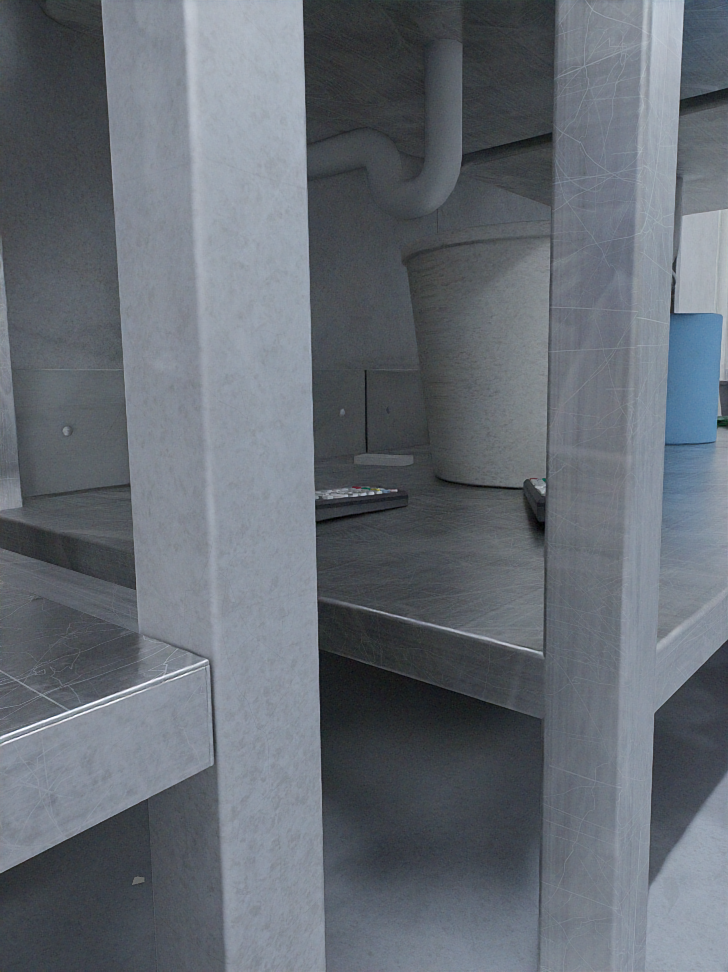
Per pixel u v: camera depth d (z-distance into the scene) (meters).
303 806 0.225
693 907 0.435
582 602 0.288
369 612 0.364
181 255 0.186
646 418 0.276
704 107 0.838
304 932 0.230
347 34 0.642
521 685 0.311
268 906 0.217
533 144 0.973
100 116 0.839
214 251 0.184
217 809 0.203
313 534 0.220
